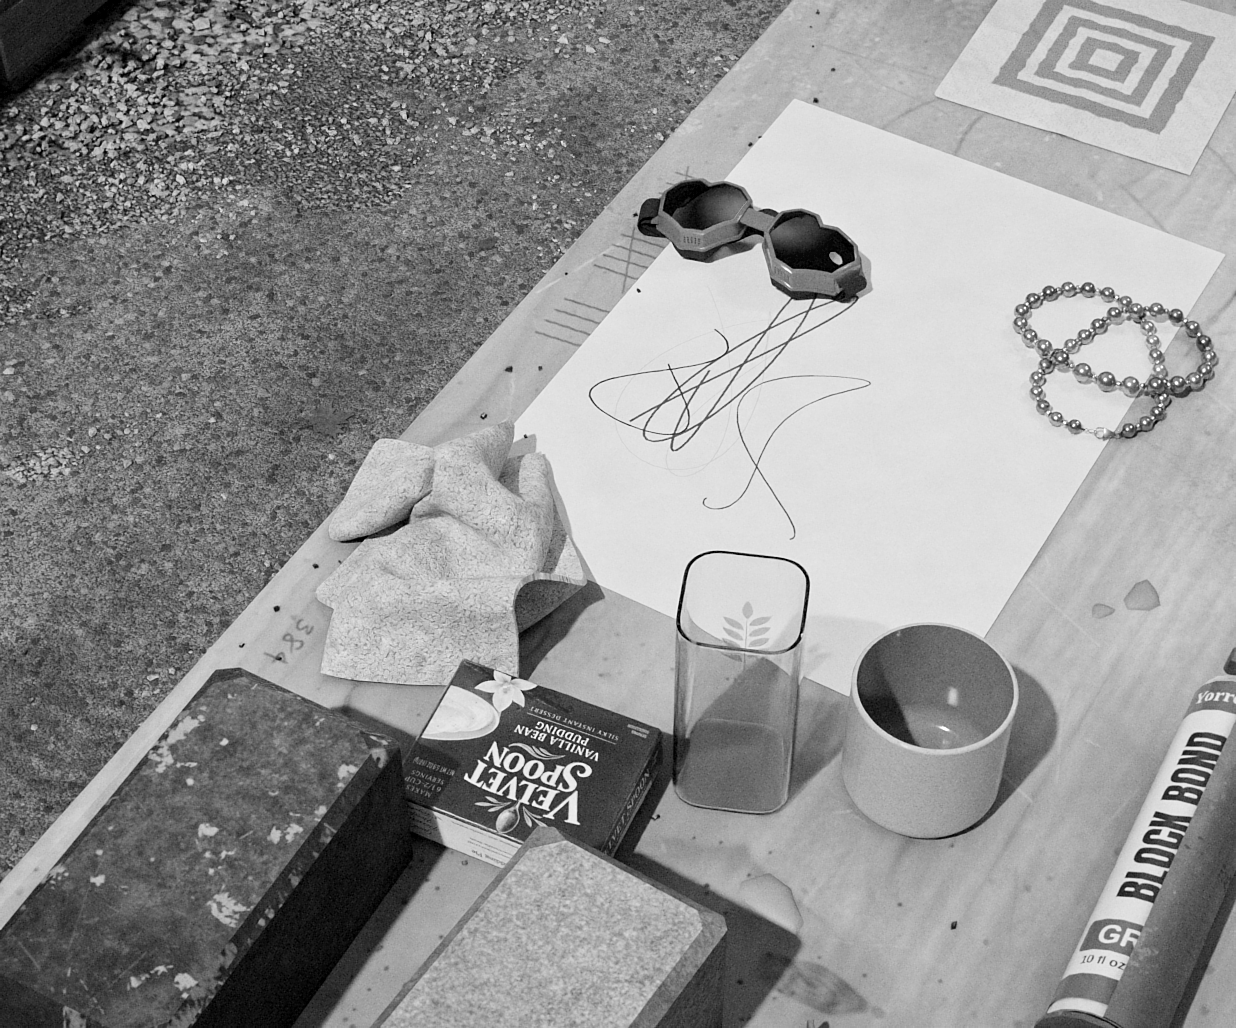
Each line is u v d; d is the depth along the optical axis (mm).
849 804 1225
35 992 1042
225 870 1082
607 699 1270
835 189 1534
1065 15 1652
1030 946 1170
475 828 1177
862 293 1471
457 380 1425
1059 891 1190
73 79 2834
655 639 1296
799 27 1646
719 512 1355
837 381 1422
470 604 1239
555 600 1282
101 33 2899
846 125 1576
